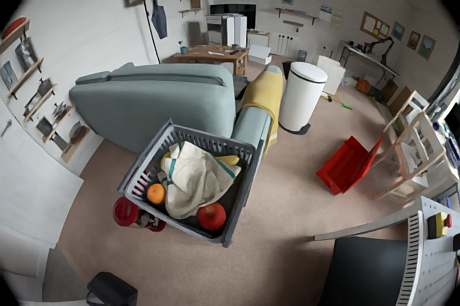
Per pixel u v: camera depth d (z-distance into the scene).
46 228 0.516
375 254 0.499
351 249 0.561
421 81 0.808
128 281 0.622
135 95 0.454
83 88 0.583
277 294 0.625
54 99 0.619
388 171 1.058
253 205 0.979
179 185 0.364
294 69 0.913
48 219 0.564
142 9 1.029
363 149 1.137
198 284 0.677
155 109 0.472
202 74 0.413
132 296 0.502
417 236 0.130
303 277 0.674
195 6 1.701
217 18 1.491
